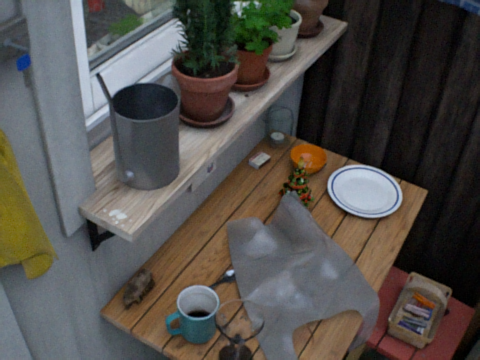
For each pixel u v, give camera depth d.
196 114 1.133
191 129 1.141
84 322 1.157
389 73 1.598
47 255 0.812
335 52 1.676
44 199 0.898
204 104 1.107
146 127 0.914
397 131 1.697
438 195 1.746
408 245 1.921
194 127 1.143
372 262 1.341
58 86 0.810
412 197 1.518
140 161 0.961
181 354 1.131
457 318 1.582
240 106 1.209
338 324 1.205
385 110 1.676
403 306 1.593
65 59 0.801
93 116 1.086
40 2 0.712
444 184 1.713
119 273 1.215
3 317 0.887
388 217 1.457
